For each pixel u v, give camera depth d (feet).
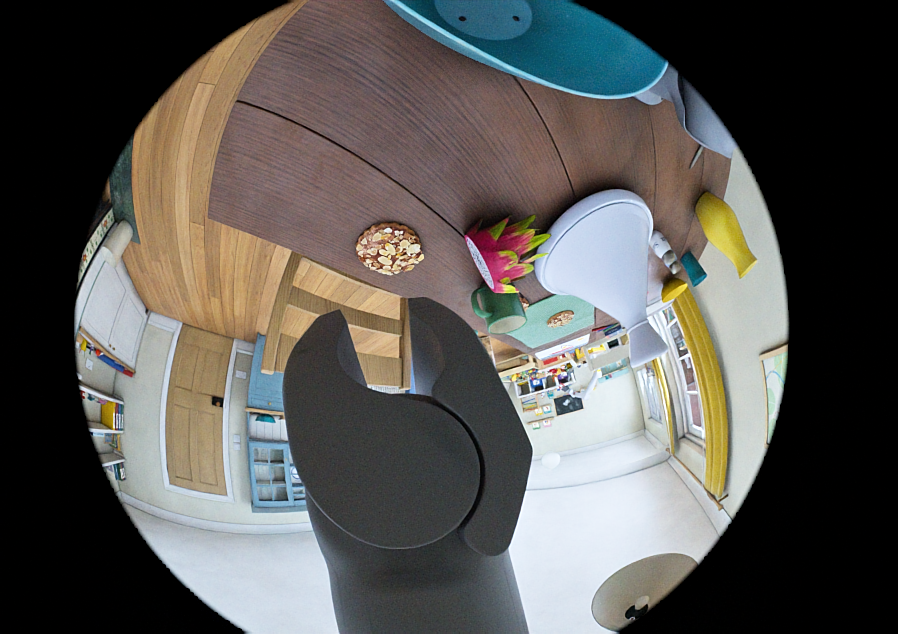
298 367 0.223
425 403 0.191
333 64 0.210
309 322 6.147
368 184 0.651
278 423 6.503
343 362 0.278
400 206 0.768
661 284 1.477
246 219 0.614
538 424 14.640
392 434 0.165
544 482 7.880
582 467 8.608
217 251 2.796
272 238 0.756
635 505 2.908
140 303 2.363
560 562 2.327
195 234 2.169
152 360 2.888
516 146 0.538
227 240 2.695
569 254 0.844
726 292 0.997
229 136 0.270
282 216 0.674
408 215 0.815
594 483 6.069
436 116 0.442
